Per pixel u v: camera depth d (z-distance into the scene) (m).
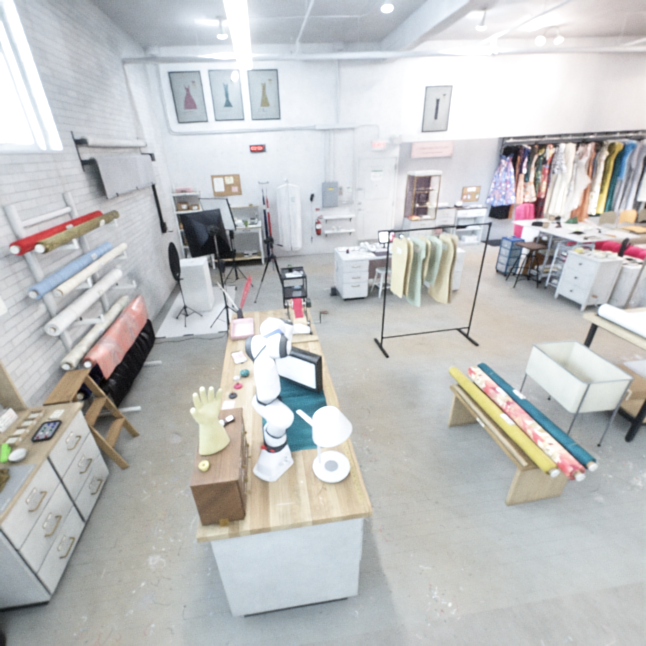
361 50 6.845
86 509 2.453
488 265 7.265
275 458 1.732
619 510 2.439
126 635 1.933
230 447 1.562
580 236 5.398
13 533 1.799
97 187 4.122
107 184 4.053
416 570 2.158
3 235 2.577
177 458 3.040
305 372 2.296
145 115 6.196
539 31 6.655
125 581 2.179
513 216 8.855
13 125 3.327
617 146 7.914
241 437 1.627
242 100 6.955
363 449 3.035
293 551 1.688
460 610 1.964
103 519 2.559
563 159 7.835
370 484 2.719
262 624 1.949
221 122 7.107
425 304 5.673
